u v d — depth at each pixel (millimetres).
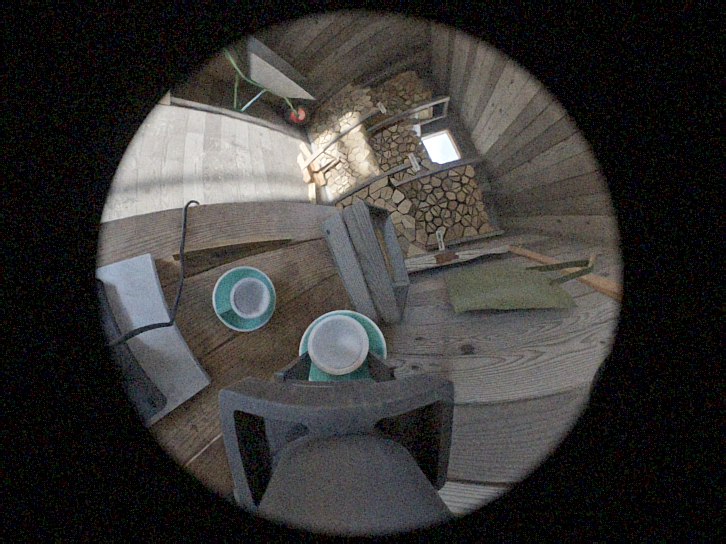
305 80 539
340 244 383
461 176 1078
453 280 458
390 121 1008
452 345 270
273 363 192
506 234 919
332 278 401
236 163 573
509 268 338
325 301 357
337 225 362
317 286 343
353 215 329
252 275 192
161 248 62
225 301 145
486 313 299
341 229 362
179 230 86
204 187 406
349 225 346
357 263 384
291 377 57
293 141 1096
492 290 297
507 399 86
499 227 1177
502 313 258
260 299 182
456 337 286
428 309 467
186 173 276
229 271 150
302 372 79
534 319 165
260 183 787
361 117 960
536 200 440
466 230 1182
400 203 1141
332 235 383
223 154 462
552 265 182
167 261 71
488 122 470
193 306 101
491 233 1014
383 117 964
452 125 912
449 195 1138
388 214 543
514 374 112
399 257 604
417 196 1318
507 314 246
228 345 134
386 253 568
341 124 1091
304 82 553
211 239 135
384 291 379
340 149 1264
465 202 1084
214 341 117
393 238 581
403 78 639
